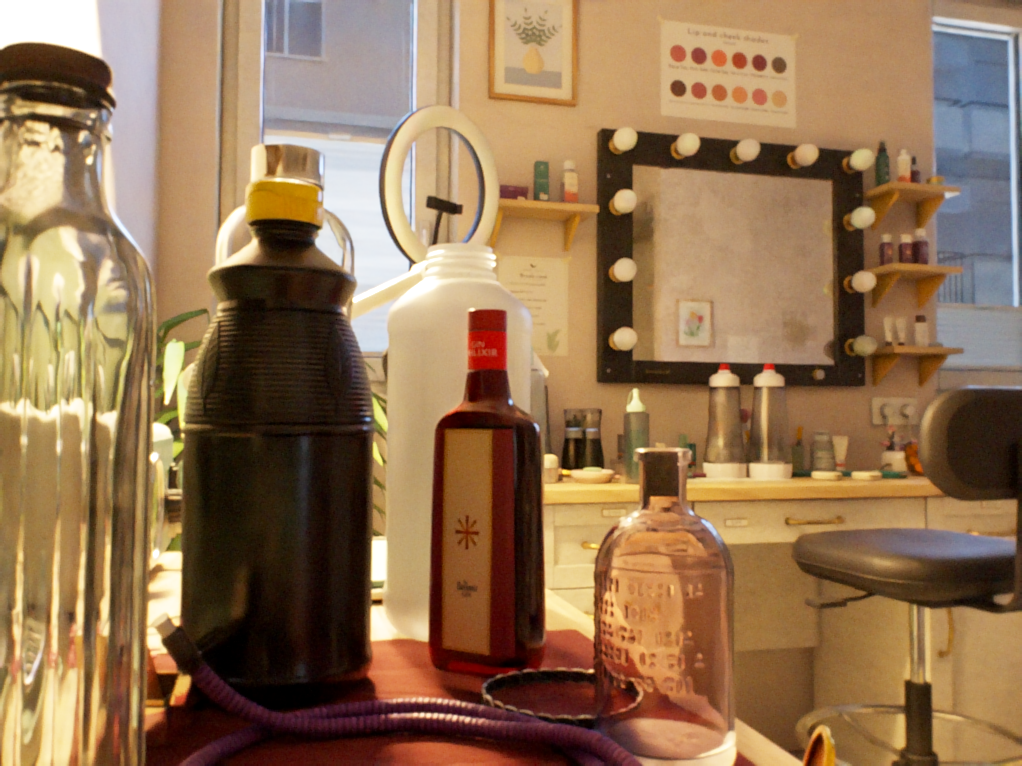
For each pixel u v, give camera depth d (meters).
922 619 1.654
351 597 0.382
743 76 2.462
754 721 2.387
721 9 2.455
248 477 0.362
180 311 2.070
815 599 1.621
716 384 2.119
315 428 0.370
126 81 1.651
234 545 0.362
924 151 2.600
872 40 2.572
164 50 2.086
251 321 0.376
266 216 0.393
